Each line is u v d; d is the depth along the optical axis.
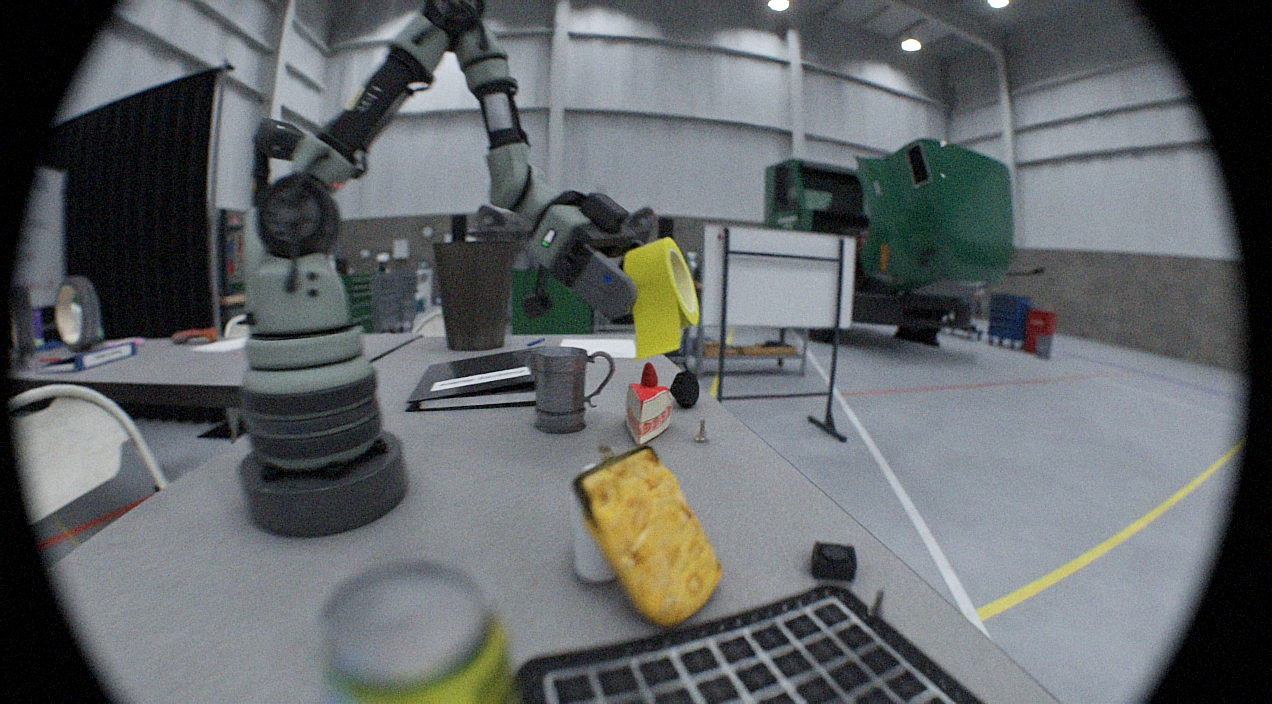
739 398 2.592
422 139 11.041
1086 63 7.331
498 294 1.210
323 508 0.327
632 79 11.583
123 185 1.867
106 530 0.246
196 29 4.877
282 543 0.308
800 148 12.277
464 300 1.179
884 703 0.185
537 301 0.482
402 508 0.396
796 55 11.694
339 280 0.378
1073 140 8.491
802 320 2.606
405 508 0.396
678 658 0.236
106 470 0.550
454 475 0.476
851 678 0.207
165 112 1.816
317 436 0.337
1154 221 6.471
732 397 2.583
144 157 1.833
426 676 0.099
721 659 0.234
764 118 12.380
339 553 0.311
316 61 9.448
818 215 6.920
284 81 8.237
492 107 0.408
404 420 0.642
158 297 2.088
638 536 0.274
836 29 12.070
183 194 1.989
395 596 0.128
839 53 12.242
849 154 12.939
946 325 5.473
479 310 1.192
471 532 0.369
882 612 0.256
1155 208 6.381
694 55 11.680
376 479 0.370
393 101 0.365
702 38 11.632
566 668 0.226
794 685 0.209
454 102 10.988
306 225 0.327
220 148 6.468
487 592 0.293
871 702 0.187
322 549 0.312
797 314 2.594
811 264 2.550
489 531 0.373
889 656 0.219
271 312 0.322
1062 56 8.035
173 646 0.170
